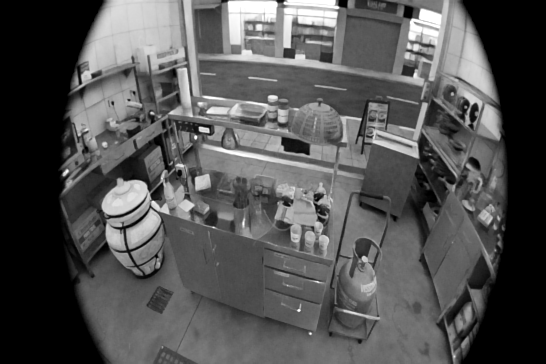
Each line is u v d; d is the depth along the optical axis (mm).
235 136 1441
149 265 1912
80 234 1817
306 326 1595
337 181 3441
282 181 3361
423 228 2708
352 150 4314
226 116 1385
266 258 1362
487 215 1481
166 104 3489
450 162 2073
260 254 1360
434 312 1844
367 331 1742
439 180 2377
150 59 2629
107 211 1564
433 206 2585
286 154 4038
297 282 1389
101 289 1810
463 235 1583
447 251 1742
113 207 1584
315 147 4325
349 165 3851
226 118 1358
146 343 1544
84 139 1999
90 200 2082
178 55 3173
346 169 3737
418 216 2886
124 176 2804
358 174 3629
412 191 3023
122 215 1598
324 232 1367
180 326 1688
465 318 1452
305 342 1673
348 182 3436
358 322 1560
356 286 1438
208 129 1369
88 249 1906
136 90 2814
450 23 2279
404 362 1540
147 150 2811
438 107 2830
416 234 2623
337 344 1665
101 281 1872
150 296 1849
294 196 1628
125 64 2456
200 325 1715
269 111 1348
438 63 2586
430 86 2685
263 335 1699
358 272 1478
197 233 1432
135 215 1670
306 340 1685
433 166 2571
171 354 1513
